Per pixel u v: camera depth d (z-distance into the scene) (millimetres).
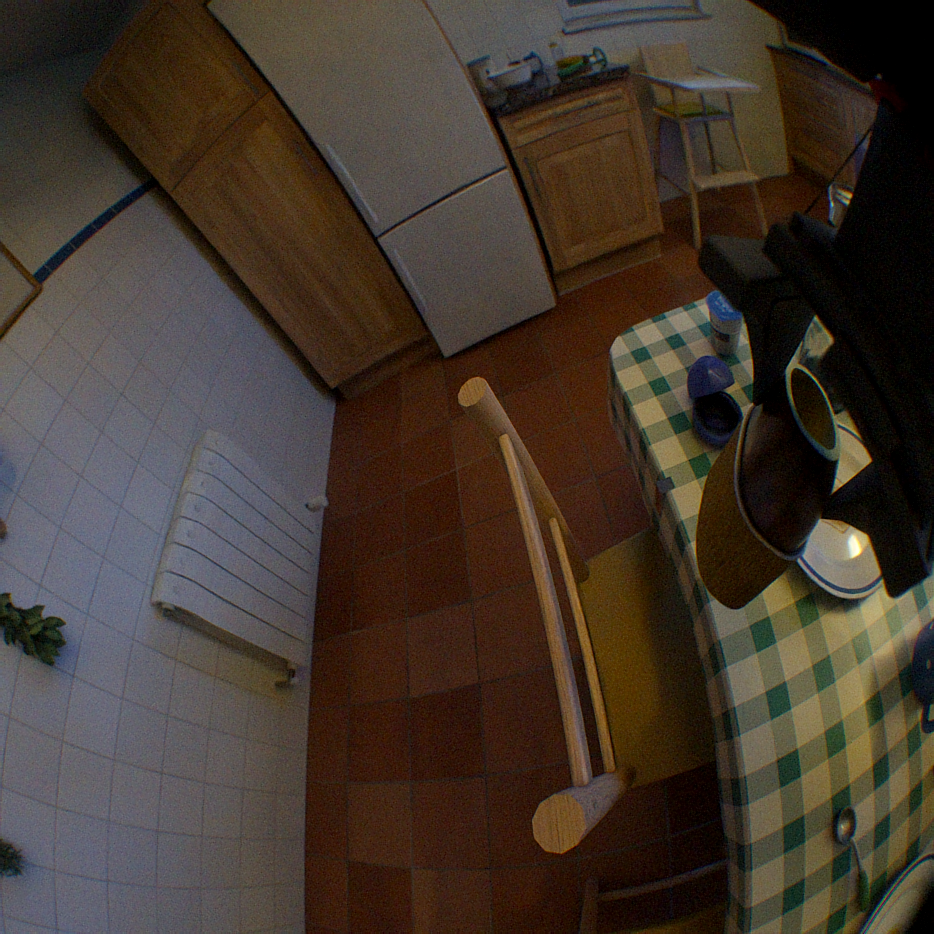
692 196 1186
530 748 965
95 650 771
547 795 878
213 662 1109
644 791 744
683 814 654
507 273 1514
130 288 1090
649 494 435
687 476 360
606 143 1068
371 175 1204
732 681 254
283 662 1326
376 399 2084
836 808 125
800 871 122
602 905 646
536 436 1426
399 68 888
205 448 1186
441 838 959
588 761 253
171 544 996
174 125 971
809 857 122
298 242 1465
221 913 763
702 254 81
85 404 886
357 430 2046
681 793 684
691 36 743
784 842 150
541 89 929
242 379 1586
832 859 100
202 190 1221
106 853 578
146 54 687
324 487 1959
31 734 537
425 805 1034
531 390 1537
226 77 877
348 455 1989
